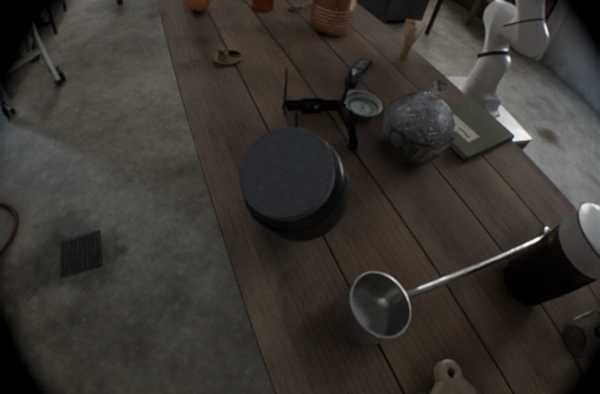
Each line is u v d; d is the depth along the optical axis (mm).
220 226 450
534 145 2202
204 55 724
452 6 4049
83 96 1820
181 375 1020
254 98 644
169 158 1605
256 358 1095
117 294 1150
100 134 1642
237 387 1027
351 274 433
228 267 1292
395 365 366
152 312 1134
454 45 3109
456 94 784
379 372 359
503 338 402
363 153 588
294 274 421
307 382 342
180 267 1260
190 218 1407
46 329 1013
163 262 1262
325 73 744
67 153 1528
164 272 1237
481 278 457
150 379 994
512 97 2616
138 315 1118
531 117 2461
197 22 831
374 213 504
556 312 436
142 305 1143
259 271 416
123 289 1166
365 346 376
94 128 1663
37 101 1745
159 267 1246
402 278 440
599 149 2402
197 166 1599
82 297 1116
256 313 382
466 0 4036
